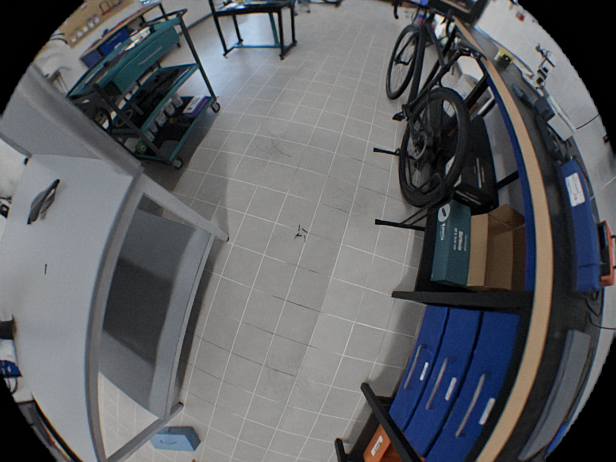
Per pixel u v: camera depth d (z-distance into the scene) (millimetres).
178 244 907
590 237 145
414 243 1129
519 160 341
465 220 825
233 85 1472
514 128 324
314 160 1257
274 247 1136
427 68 1582
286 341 1024
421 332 683
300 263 1115
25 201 423
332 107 1372
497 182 977
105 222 368
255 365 994
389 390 942
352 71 1501
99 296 361
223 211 1190
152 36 501
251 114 1368
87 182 402
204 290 1087
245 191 1216
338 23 1843
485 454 151
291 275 1101
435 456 291
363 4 2223
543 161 256
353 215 1171
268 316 1055
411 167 1246
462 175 810
